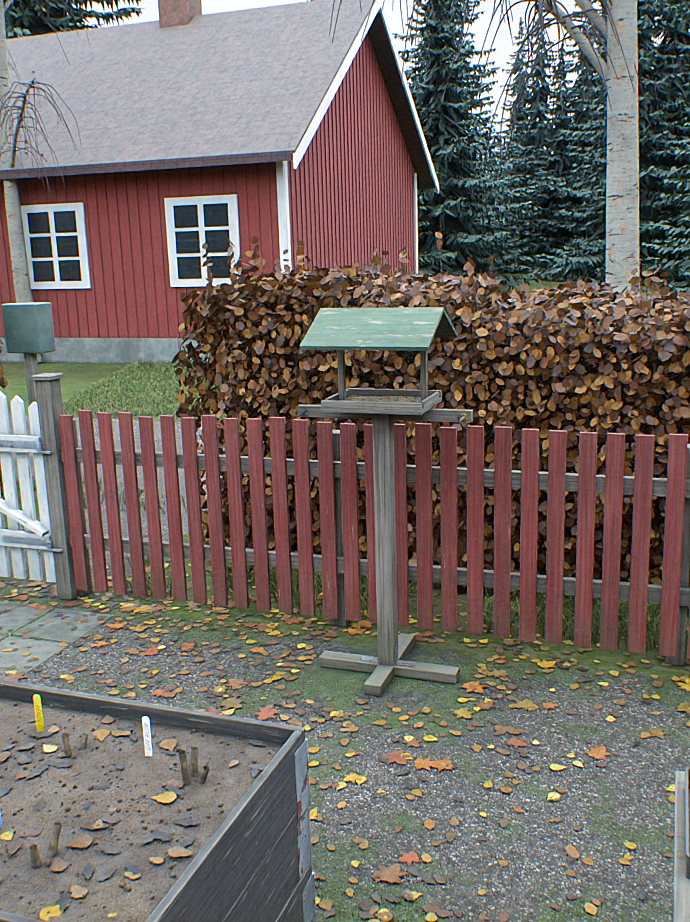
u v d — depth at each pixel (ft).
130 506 14.994
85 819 6.717
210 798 6.931
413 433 15.202
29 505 15.829
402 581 13.650
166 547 15.017
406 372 15.832
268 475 17.176
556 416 14.686
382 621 12.529
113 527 15.201
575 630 12.917
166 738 7.811
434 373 14.885
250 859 6.708
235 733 7.797
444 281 16.379
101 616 15.029
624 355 13.920
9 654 13.716
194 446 14.340
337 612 14.140
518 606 13.973
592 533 12.533
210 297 15.945
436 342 14.707
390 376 15.441
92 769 7.374
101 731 7.912
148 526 14.962
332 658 12.928
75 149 45.002
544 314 14.141
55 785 7.118
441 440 12.965
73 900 5.870
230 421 14.030
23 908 5.811
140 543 15.089
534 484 12.655
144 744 7.516
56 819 6.719
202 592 14.891
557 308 15.105
